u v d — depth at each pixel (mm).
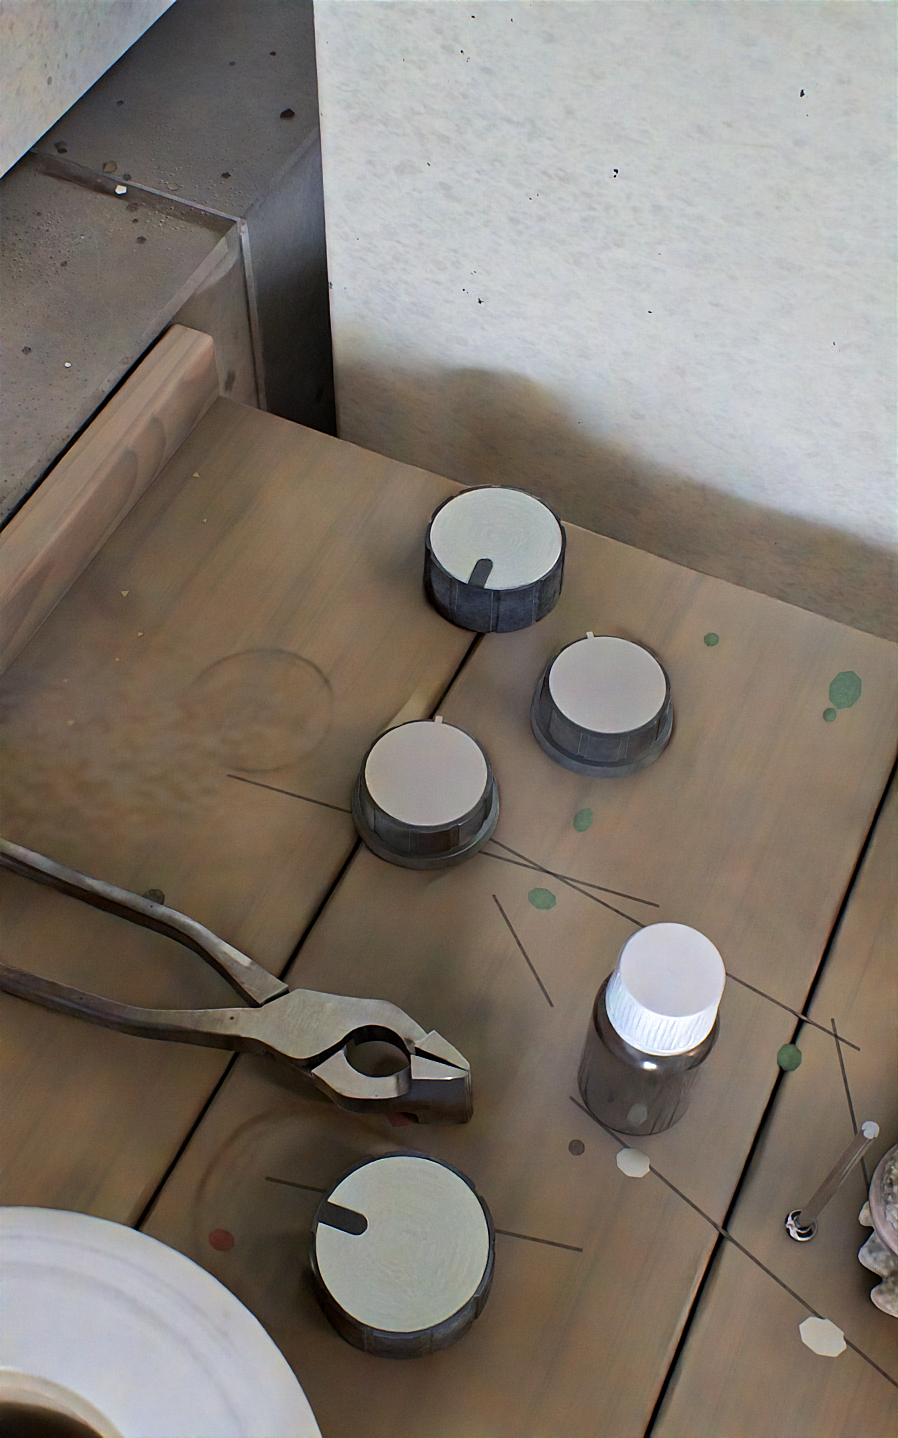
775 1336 445
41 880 511
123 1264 349
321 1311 446
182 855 525
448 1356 440
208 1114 477
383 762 520
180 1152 476
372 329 657
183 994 498
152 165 670
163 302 624
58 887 509
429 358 655
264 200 664
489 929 513
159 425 600
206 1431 330
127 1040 489
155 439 601
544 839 531
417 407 682
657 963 417
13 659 564
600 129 533
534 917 515
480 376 650
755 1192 467
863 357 558
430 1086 450
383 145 579
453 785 515
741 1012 499
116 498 590
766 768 549
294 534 602
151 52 714
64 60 665
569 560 598
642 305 584
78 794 537
